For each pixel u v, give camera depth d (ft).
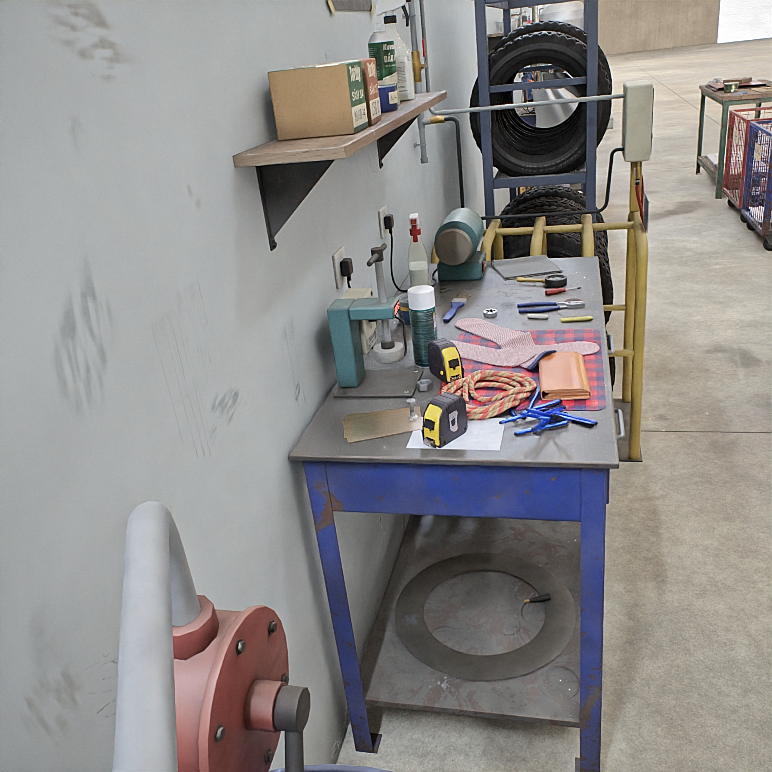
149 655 1.089
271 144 4.380
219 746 1.644
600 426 4.599
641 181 9.081
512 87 9.600
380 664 5.971
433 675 5.808
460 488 4.606
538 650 5.883
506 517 4.641
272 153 4.015
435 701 5.579
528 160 10.186
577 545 7.059
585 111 9.771
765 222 16.107
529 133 11.865
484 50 9.445
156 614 1.175
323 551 5.070
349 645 5.418
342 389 5.455
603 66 10.586
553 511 4.529
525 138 11.273
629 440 9.303
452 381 5.364
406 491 4.708
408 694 5.666
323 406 5.288
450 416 4.522
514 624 6.212
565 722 5.304
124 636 1.141
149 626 1.146
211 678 1.638
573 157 10.001
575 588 6.525
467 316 6.655
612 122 37.221
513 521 7.512
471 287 7.404
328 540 5.016
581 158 10.008
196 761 1.626
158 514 1.454
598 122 9.743
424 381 5.384
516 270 7.697
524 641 6.027
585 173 9.848
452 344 5.371
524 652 5.881
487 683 5.680
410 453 4.552
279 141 4.486
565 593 6.443
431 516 7.745
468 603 6.501
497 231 9.278
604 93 9.593
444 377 5.364
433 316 5.555
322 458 4.643
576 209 12.444
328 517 4.927
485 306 6.845
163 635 1.144
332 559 5.084
